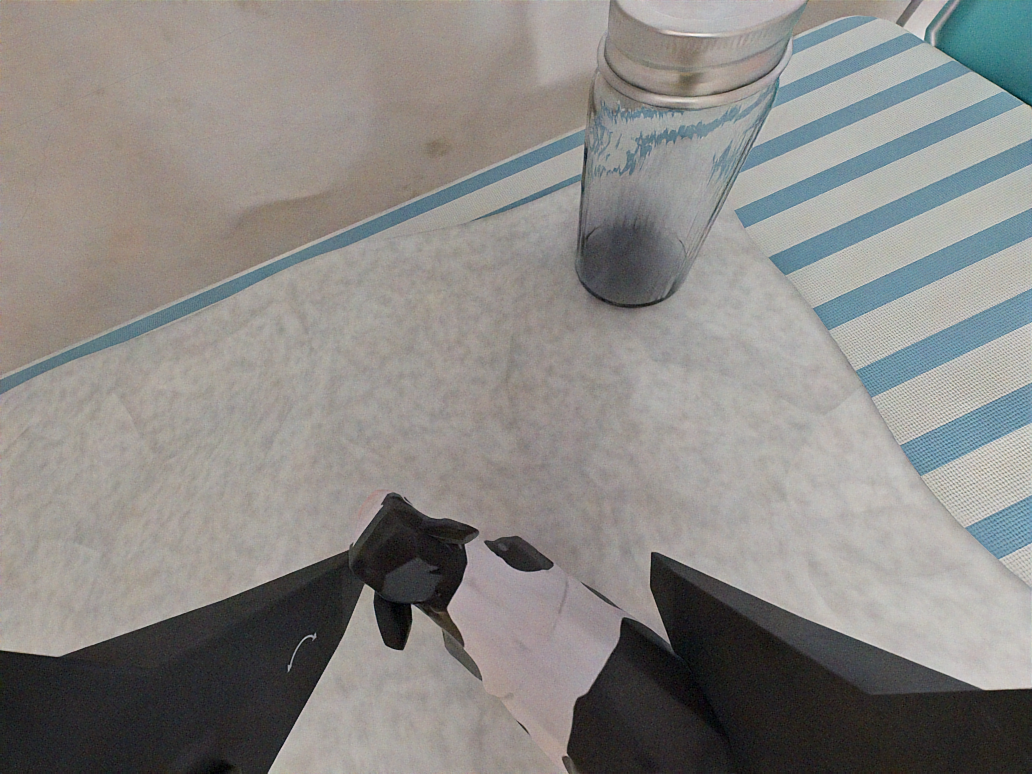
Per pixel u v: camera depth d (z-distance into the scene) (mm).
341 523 163
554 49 239
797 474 148
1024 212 175
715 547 143
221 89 193
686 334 174
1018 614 125
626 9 93
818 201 191
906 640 126
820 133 206
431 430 173
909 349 160
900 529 137
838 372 159
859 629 129
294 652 75
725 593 75
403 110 235
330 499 167
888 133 200
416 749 132
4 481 191
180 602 160
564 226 204
